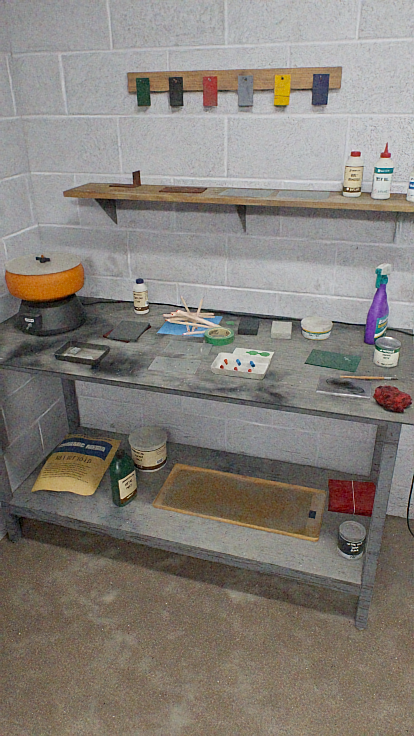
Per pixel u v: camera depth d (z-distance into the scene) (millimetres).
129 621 1918
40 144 2093
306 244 1952
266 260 2024
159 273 2183
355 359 1748
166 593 2021
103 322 2069
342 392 1557
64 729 1600
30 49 1943
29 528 2331
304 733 1578
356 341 1877
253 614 1934
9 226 2078
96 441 2401
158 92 1875
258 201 1737
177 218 2058
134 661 1785
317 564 1850
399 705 1644
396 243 1857
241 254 2043
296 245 1964
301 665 1762
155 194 1843
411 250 1852
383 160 1650
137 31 1808
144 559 2167
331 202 1671
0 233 2034
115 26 1822
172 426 2515
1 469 2083
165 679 1729
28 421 2360
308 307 2056
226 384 1627
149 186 1988
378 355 1698
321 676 1728
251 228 1987
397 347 1671
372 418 1453
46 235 2265
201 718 1621
